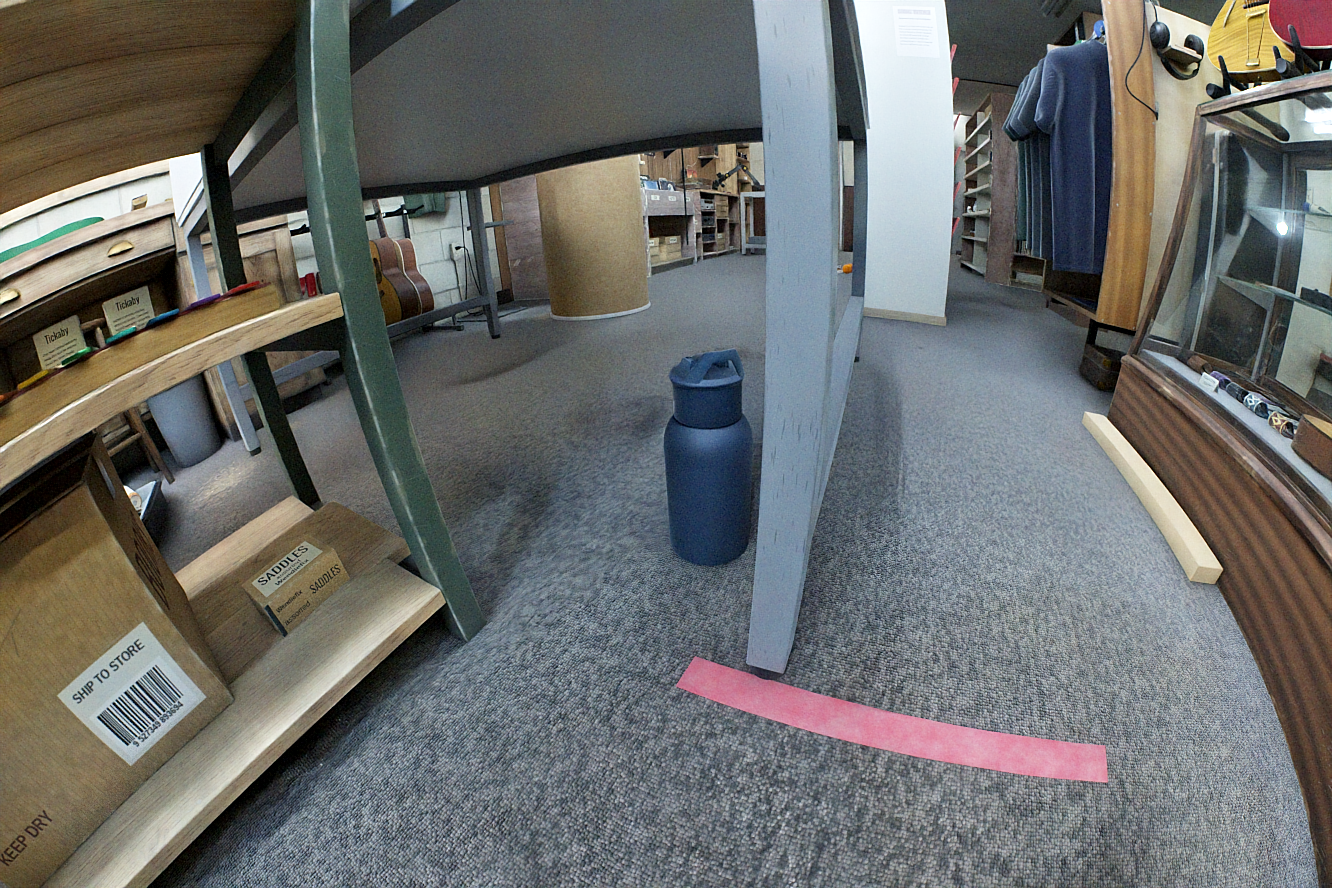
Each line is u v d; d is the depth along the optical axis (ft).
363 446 3.595
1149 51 1.536
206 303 0.860
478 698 1.499
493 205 9.281
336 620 1.409
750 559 2.131
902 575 1.921
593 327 6.849
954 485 2.514
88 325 2.080
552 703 1.491
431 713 1.423
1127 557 1.700
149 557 1.025
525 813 1.112
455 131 2.934
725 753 1.290
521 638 1.768
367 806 1.053
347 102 0.863
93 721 0.513
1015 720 1.172
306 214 5.573
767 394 1.041
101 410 0.508
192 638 1.018
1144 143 2.060
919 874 0.822
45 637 0.424
